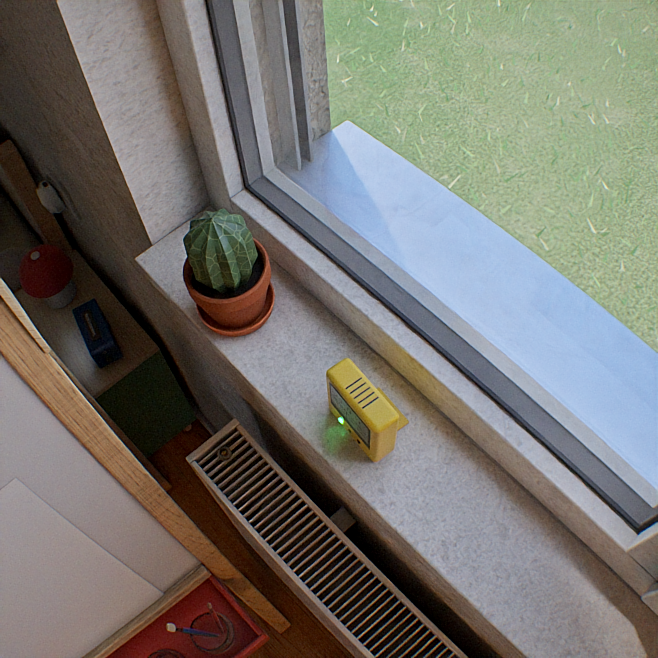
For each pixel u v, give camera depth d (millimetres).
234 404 1093
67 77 622
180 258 781
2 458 597
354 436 634
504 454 596
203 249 607
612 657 509
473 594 559
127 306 1464
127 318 1322
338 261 686
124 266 1109
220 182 740
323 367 692
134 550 832
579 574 556
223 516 1539
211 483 873
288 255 718
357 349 700
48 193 1114
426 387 647
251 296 655
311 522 837
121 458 709
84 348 1293
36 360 561
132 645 997
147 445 1524
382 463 633
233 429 916
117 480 729
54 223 1395
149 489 773
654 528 471
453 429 645
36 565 713
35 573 719
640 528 511
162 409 1465
